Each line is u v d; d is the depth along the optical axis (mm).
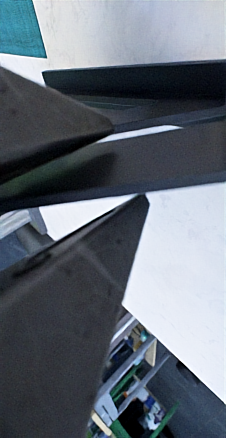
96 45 117
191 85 88
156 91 101
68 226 300
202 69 83
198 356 218
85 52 125
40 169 65
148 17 91
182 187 51
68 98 55
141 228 64
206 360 210
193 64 84
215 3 74
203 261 143
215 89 83
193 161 53
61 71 140
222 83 80
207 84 84
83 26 117
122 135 137
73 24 121
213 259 136
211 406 2397
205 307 167
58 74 144
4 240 1058
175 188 51
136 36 99
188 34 84
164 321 234
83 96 125
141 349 1702
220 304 153
